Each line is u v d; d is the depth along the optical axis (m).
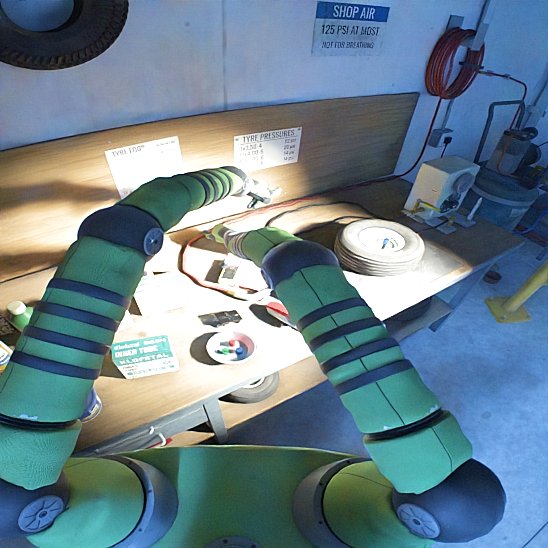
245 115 1.116
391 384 0.391
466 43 1.228
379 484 0.422
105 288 0.406
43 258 1.117
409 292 1.136
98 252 0.414
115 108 0.912
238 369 0.897
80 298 0.389
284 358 0.929
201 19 0.836
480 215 2.032
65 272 0.404
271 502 0.495
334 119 1.318
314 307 0.456
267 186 0.950
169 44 0.850
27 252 1.069
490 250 1.330
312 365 1.528
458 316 2.106
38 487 0.323
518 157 1.745
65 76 0.784
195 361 0.909
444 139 1.729
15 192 0.914
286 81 1.114
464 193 1.438
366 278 1.171
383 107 1.396
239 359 0.917
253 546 0.437
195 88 0.984
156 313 1.026
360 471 0.463
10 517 0.295
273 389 1.362
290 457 0.554
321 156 1.436
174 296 1.002
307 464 0.545
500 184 1.878
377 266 1.124
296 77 1.120
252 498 0.499
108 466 0.455
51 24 0.680
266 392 1.340
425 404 0.378
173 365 0.859
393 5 1.063
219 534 0.454
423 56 1.311
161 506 0.450
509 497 1.295
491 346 1.935
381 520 0.368
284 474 0.531
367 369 0.405
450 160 1.353
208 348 0.914
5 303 1.019
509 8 1.317
